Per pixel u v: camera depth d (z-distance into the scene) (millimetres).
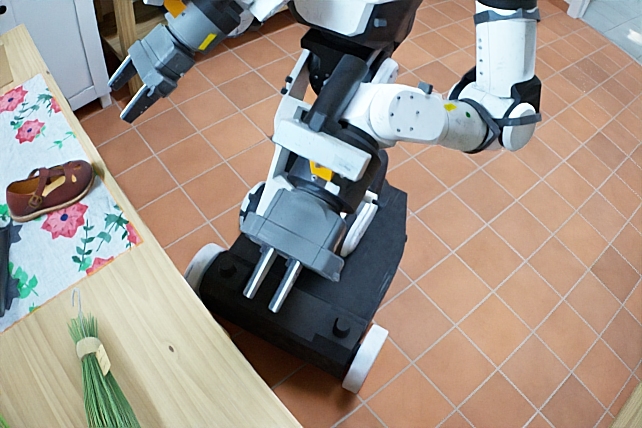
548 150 2128
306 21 778
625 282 1795
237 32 799
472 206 1896
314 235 554
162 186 1791
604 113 2362
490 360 1572
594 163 2132
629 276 1813
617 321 1696
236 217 1753
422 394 1490
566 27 2823
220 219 1742
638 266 1846
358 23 720
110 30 1983
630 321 1702
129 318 639
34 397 559
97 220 712
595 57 2676
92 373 550
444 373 1533
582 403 1513
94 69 1766
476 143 713
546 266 1789
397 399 1475
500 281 1733
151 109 1997
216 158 1885
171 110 2002
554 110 2296
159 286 670
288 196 562
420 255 1753
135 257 689
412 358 1550
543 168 2060
